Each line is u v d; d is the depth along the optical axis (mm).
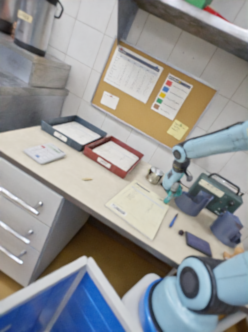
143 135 1246
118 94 1191
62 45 1212
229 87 1018
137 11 1031
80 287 615
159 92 1114
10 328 505
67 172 789
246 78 984
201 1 740
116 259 1444
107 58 1137
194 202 898
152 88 1118
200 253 736
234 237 847
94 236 1529
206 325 475
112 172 940
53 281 497
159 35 1037
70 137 949
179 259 662
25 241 762
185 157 725
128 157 1141
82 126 1245
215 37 950
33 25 898
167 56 1058
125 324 495
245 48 889
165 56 1061
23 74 1015
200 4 744
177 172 810
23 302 446
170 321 493
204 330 471
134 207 781
